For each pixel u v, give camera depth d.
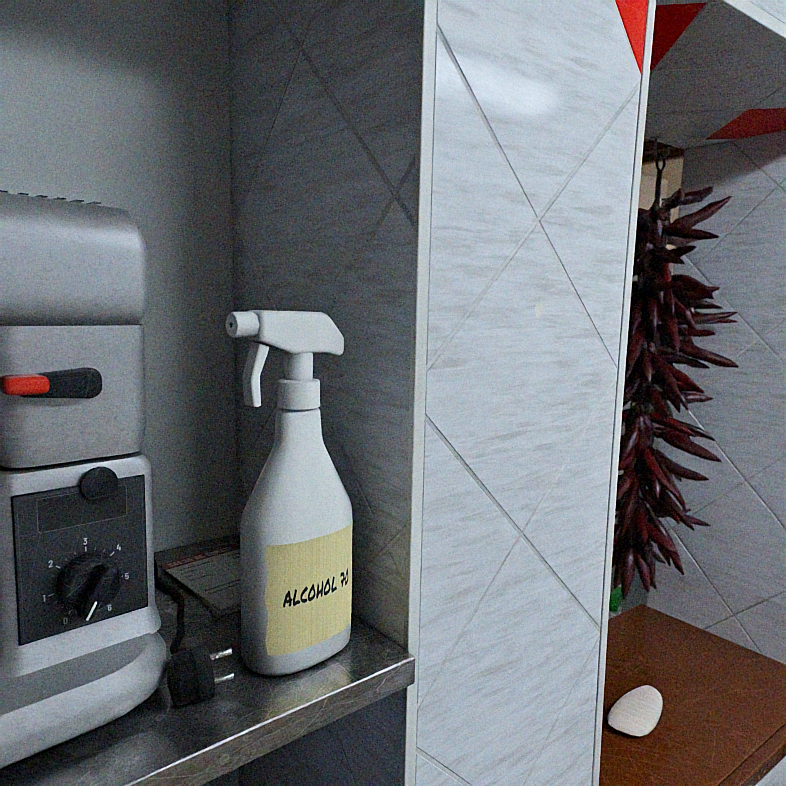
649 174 5.852
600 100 0.593
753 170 1.254
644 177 5.874
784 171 1.214
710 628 1.386
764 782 1.069
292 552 0.472
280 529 0.467
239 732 0.426
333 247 0.571
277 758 0.734
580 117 0.579
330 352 0.497
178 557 0.703
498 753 0.621
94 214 0.428
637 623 1.412
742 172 1.270
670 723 1.084
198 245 0.707
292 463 0.479
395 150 0.494
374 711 0.573
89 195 0.635
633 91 0.624
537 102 0.542
